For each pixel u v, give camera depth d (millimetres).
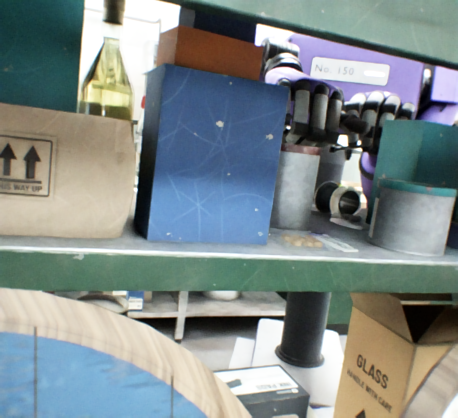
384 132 763
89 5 2597
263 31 1664
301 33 345
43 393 230
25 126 415
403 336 785
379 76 1572
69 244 425
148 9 2706
